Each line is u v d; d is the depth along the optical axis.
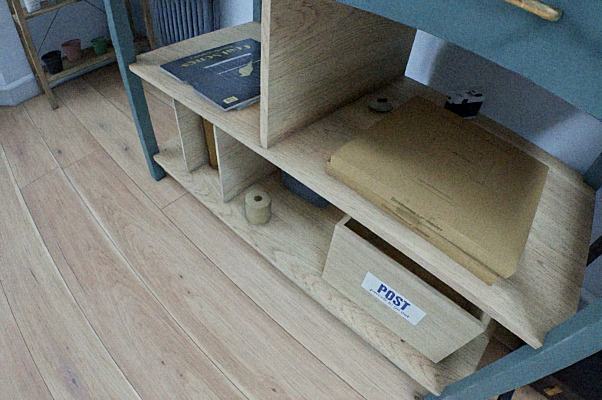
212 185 1.019
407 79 0.860
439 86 0.873
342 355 0.824
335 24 0.524
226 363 0.788
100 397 0.690
